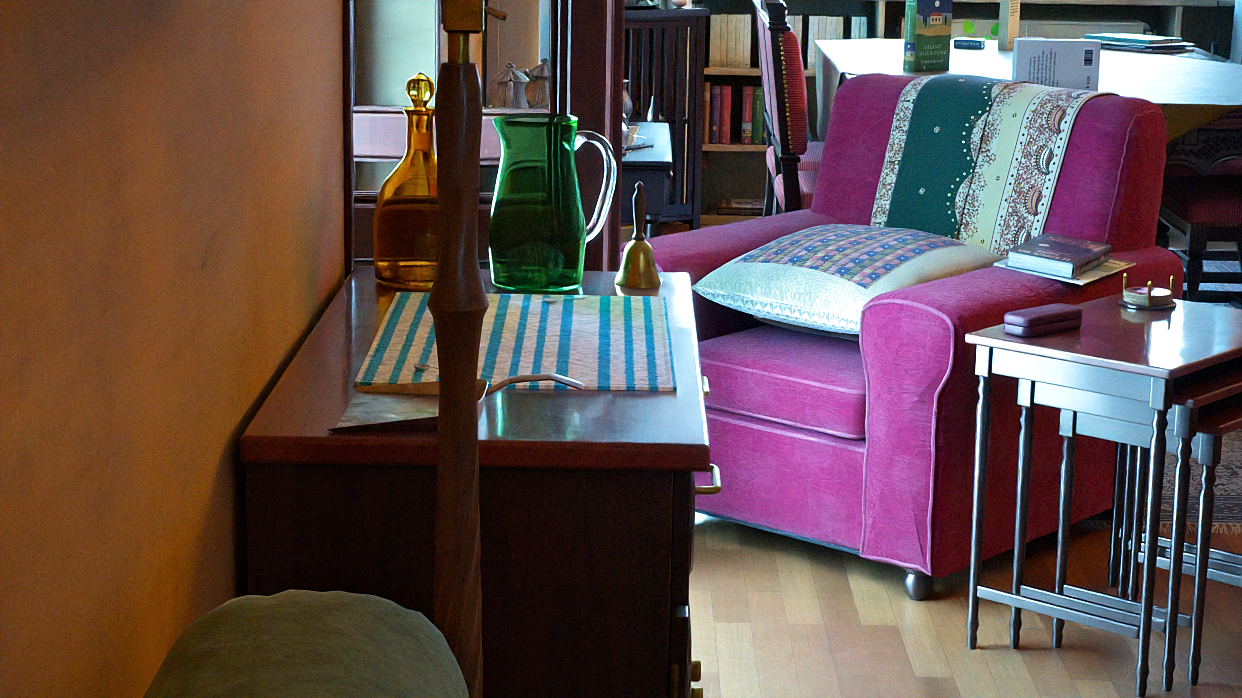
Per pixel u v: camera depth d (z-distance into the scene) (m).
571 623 2.243
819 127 7.167
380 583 2.237
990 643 4.174
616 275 3.032
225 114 2.162
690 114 8.124
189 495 2.019
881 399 4.309
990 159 4.865
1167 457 5.453
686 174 8.176
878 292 4.440
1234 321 4.158
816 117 8.874
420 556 2.230
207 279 2.086
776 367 4.512
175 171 1.931
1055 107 4.796
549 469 2.210
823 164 5.152
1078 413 4.048
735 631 4.215
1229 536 4.850
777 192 6.438
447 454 1.929
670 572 2.232
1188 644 4.186
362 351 2.560
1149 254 4.747
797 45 6.167
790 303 4.530
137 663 1.816
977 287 4.338
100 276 1.665
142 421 1.818
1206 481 3.897
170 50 1.900
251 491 2.218
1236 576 4.194
